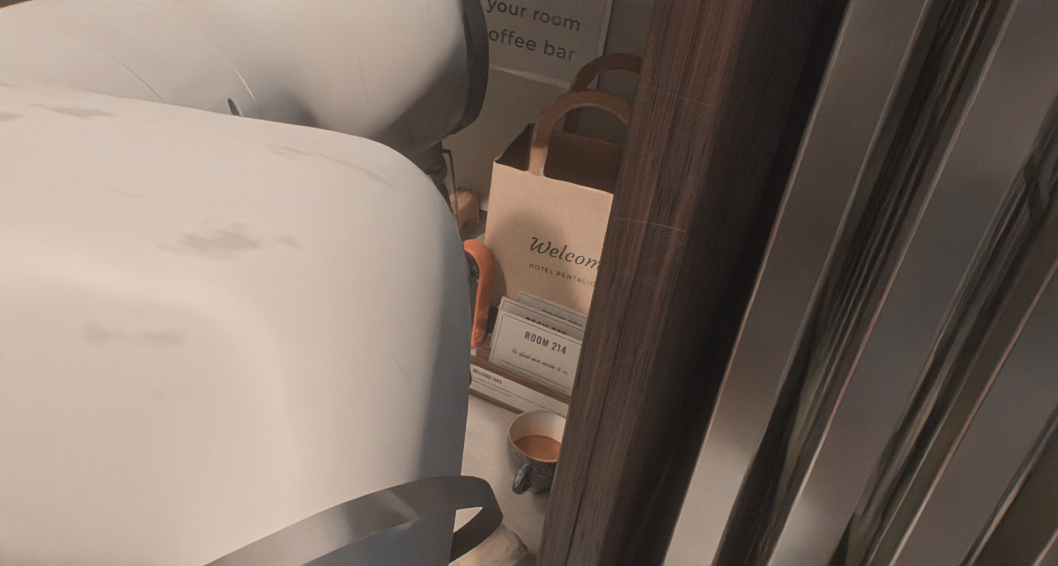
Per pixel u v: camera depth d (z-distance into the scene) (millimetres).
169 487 119
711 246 569
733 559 1046
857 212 921
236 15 246
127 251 119
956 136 360
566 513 542
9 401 117
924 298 397
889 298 403
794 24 611
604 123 1007
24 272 118
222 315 117
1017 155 354
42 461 119
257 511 110
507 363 868
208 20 232
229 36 234
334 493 112
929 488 441
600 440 503
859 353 422
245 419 114
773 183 981
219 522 114
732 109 422
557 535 555
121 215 122
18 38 170
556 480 533
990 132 354
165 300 117
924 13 345
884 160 826
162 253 120
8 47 165
